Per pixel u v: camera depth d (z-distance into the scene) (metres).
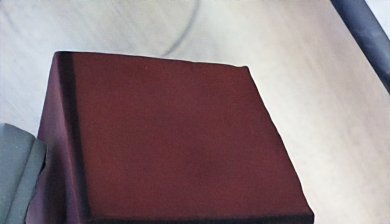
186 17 0.191
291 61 0.201
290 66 0.202
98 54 0.134
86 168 0.110
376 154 0.222
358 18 0.155
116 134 0.119
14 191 0.107
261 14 0.192
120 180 0.111
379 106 0.212
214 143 0.127
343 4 0.155
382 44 0.157
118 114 0.123
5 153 0.112
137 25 0.192
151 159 0.117
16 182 0.109
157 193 0.111
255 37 0.196
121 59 0.135
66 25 0.190
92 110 0.121
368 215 0.237
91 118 0.120
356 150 0.221
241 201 0.117
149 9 0.189
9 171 0.109
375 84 0.207
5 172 0.109
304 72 0.203
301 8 0.192
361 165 0.224
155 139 0.122
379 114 0.213
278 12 0.192
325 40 0.198
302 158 0.221
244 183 0.121
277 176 0.126
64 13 0.188
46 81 0.200
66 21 0.190
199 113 0.132
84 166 0.110
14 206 0.105
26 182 0.111
